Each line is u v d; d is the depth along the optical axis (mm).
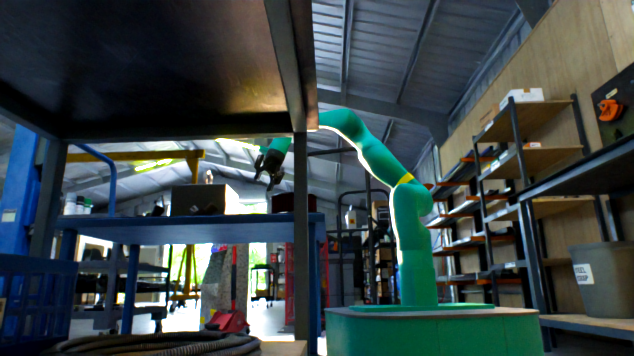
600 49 2470
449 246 4468
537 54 3198
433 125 6239
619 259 1887
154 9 728
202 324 3747
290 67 853
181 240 1653
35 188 3272
